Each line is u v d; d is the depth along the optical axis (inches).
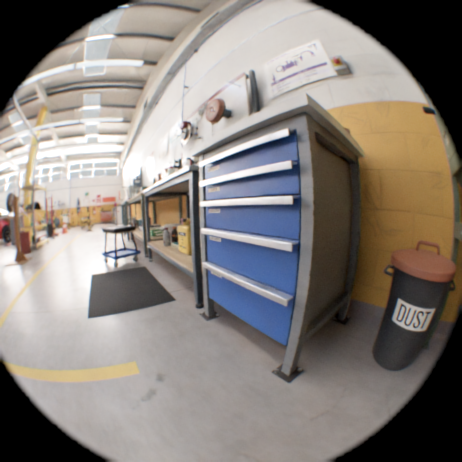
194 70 79.36
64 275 57.55
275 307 22.40
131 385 18.18
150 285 55.11
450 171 8.52
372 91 20.02
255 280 25.35
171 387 19.21
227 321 36.92
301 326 19.03
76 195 354.16
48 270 60.47
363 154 26.41
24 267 58.33
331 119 17.00
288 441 9.19
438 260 10.70
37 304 31.98
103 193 394.59
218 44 57.80
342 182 25.50
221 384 20.28
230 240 29.11
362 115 24.89
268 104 45.49
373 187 27.40
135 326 33.52
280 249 21.15
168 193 84.02
